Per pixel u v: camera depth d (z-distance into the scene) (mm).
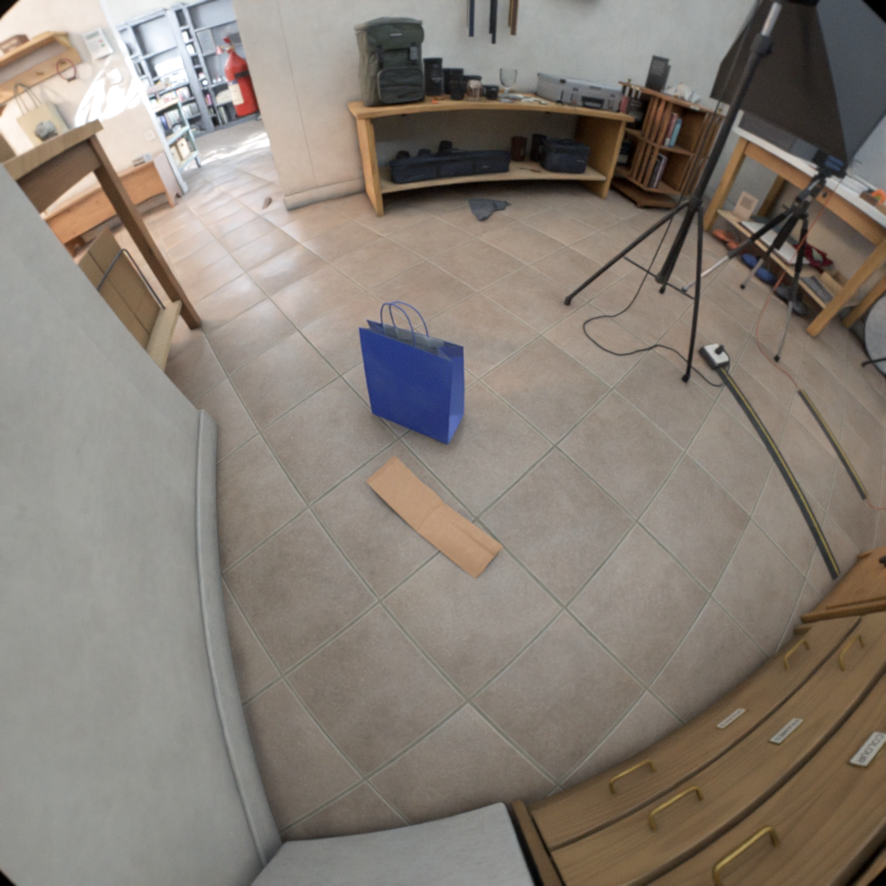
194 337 1222
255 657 697
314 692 666
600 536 836
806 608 679
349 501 893
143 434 632
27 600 257
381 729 630
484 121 1575
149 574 534
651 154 1487
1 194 249
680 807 309
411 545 838
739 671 630
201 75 3065
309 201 1738
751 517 834
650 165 1479
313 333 1188
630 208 1753
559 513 869
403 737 622
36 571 285
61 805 176
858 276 904
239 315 1266
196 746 441
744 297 1363
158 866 229
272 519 868
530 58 1253
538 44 1182
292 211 1724
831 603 591
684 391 1055
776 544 785
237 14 769
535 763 584
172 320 1050
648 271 981
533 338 1158
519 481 915
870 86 296
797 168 971
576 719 627
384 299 1265
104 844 190
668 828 279
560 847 339
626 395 1044
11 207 270
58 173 444
